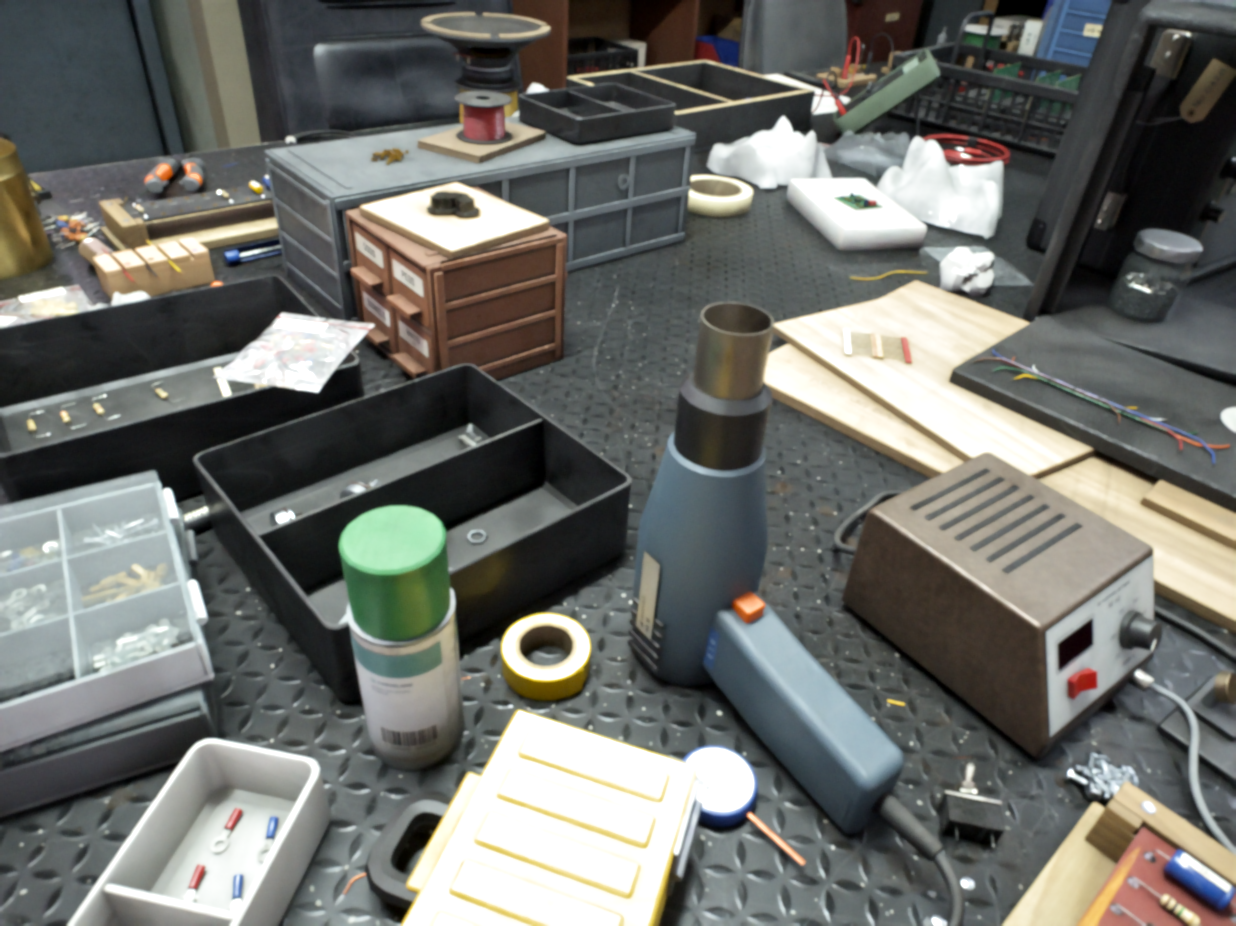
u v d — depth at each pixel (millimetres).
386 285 759
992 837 435
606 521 569
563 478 635
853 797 422
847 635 557
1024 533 513
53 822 421
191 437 602
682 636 483
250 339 786
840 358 822
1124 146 954
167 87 3087
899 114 1682
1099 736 504
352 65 1630
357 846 421
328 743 467
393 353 808
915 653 530
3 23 2750
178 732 439
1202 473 673
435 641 409
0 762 433
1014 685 475
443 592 403
